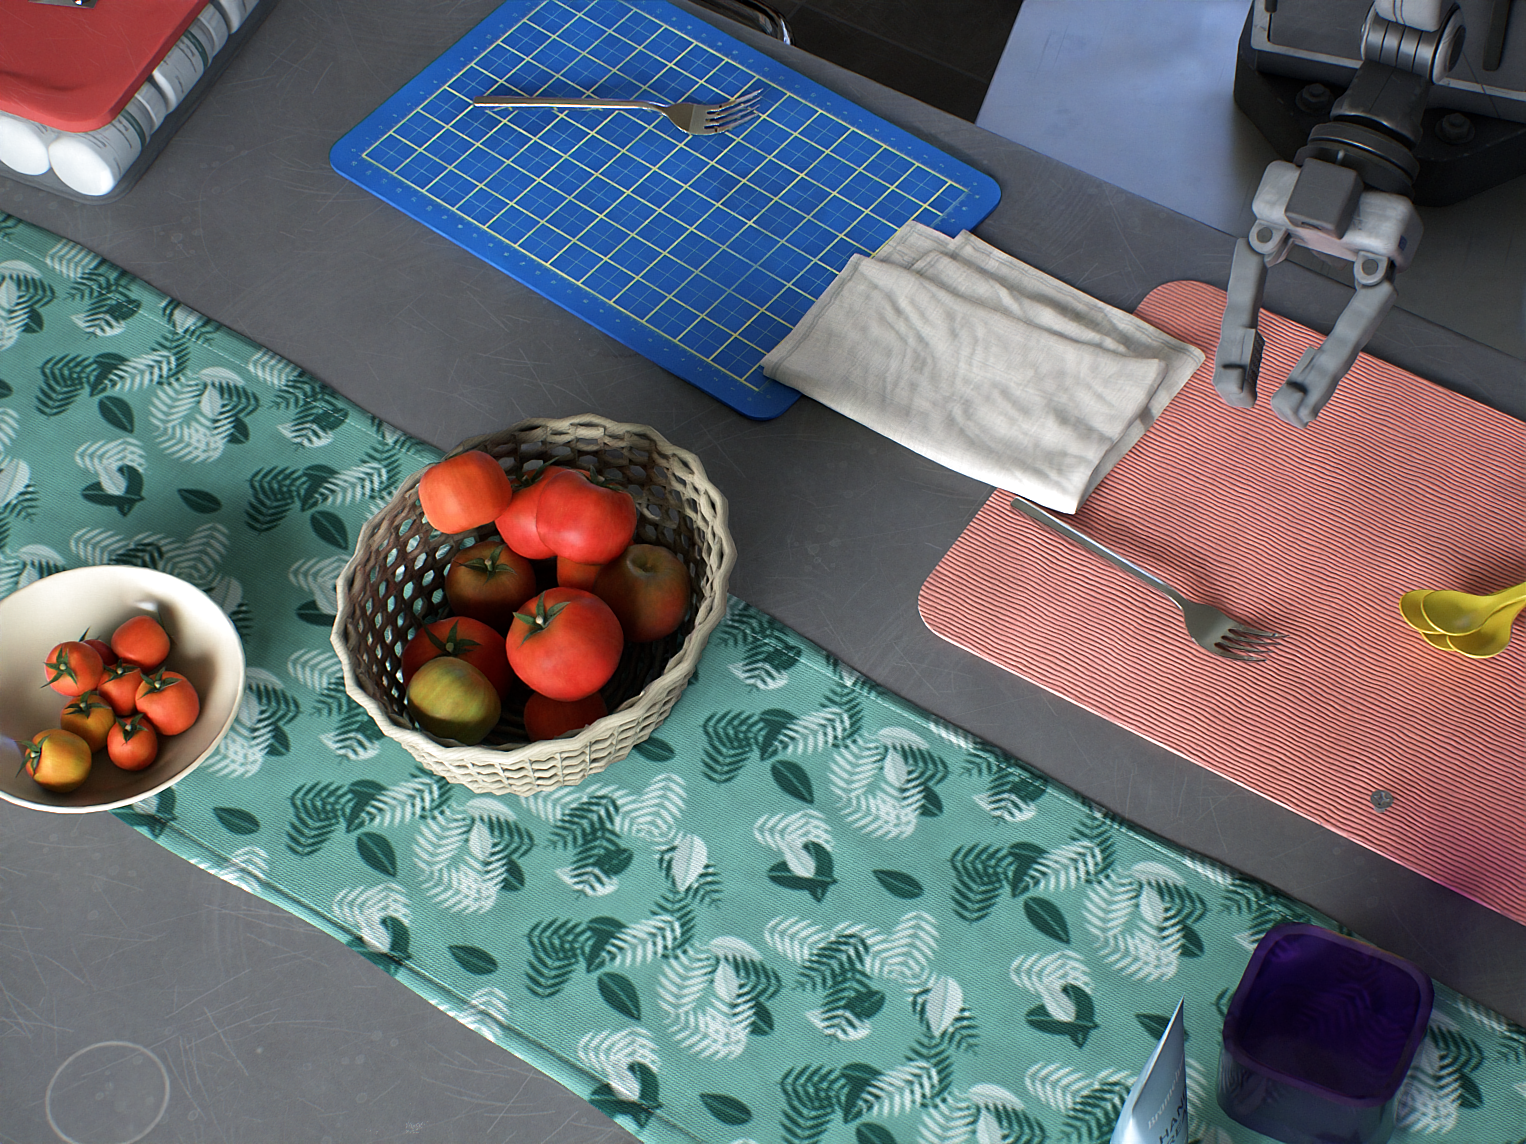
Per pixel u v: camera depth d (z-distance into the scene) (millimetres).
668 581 1925
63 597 1975
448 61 2274
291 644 1995
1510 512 2022
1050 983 1844
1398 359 2099
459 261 2171
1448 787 1909
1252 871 1883
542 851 1904
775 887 1886
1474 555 2004
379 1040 1837
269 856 1908
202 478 2071
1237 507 2031
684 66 2264
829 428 2080
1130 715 1944
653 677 1965
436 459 2074
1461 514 2023
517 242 2175
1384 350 2104
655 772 1933
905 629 1988
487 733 1888
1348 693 1949
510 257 2167
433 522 1935
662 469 2065
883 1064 1818
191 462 2079
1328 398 1983
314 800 1929
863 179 2198
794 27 3597
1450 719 1936
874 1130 1795
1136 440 2059
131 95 2150
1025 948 1858
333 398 2106
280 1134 1805
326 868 1902
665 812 1917
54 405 2109
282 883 1897
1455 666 1957
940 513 2039
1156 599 1992
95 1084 1826
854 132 2223
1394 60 2000
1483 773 1914
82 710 1924
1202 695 1951
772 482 2057
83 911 1891
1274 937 1857
